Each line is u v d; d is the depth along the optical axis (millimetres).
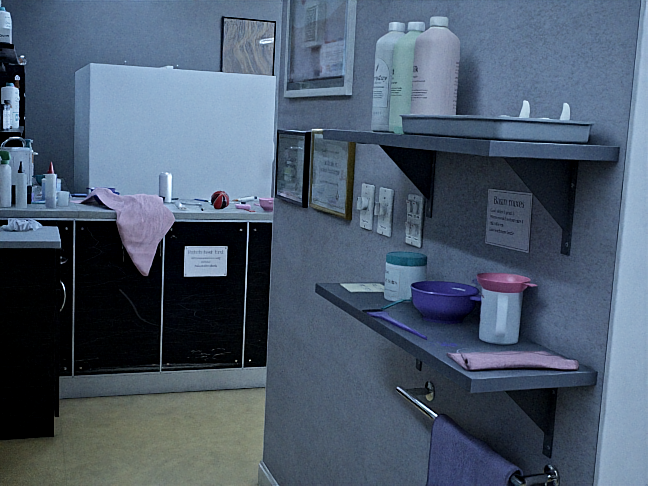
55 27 6394
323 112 2519
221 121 4964
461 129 1303
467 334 1490
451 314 1546
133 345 4063
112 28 6529
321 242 2533
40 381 3478
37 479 3112
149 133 4831
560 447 1388
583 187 1332
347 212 2288
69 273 3916
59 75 6453
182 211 4082
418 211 1876
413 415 1921
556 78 1402
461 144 1255
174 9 6659
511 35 1533
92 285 3958
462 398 1703
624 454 1305
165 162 4887
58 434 3554
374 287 1867
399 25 1793
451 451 1570
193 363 4173
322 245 2524
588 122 1252
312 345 2611
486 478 1457
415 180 1821
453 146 1279
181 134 4895
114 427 3666
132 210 3963
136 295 4032
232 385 4260
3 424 3455
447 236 1767
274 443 3014
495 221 1580
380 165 2107
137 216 3967
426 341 1426
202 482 3158
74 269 3922
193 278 4111
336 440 2403
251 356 4267
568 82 1370
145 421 3756
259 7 6875
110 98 4729
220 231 4121
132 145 4808
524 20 1493
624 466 1309
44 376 3480
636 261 1259
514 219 1518
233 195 5054
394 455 2020
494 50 1590
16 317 3410
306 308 2669
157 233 3997
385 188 2060
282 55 2933
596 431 1300
